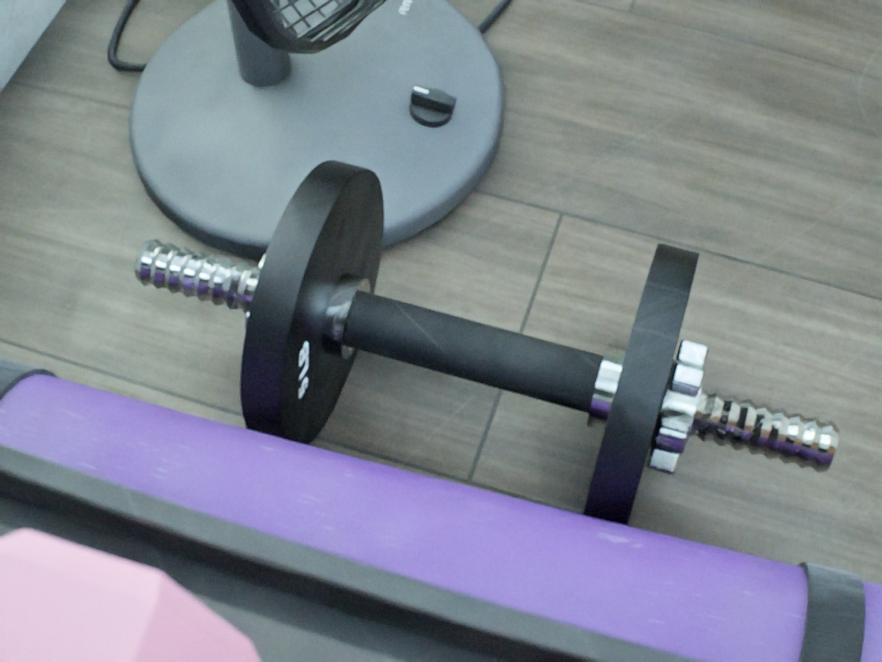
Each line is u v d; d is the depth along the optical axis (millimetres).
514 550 506
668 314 535
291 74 754
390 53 764
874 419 665
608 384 580
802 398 672
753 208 741
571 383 588
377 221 652
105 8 836
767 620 487
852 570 618
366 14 599
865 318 700
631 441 529
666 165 759
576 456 654
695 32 822
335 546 505
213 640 189
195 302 705
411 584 222
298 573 223
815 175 756
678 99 788
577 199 744
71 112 784
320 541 507
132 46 815
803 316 700
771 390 675
